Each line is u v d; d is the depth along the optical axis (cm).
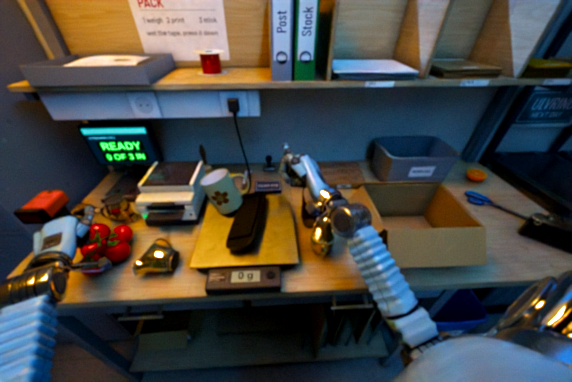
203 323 123.9
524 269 67.2
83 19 76.1
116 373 120.4
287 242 69.3
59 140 87.3
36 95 70.2
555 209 92.0
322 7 71.9
